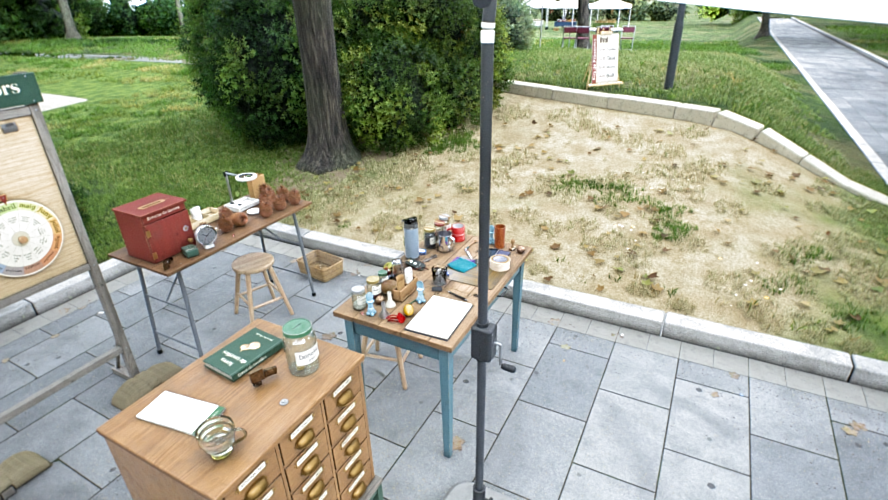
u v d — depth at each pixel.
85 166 6.720
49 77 13.181
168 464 1.199
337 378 1.463
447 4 6.025
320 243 4.643
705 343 3.297
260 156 6.718
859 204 4.947
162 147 7.219
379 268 4.367
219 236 3.172
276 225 4.952
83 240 2.659
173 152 7.014
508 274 2.722
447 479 2.447
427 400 2.932
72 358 3.344
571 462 2.522
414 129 6.273
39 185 2.437
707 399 2.884
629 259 4.010
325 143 6.032
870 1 0.403
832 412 2.767
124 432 1.291
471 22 6.375
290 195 3.579
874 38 22.844
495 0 1.188
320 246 4.660
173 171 6.406
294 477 1.375
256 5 6.086
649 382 3.023
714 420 2.741
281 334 1.662
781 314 3.348
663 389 2.966
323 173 6.005
